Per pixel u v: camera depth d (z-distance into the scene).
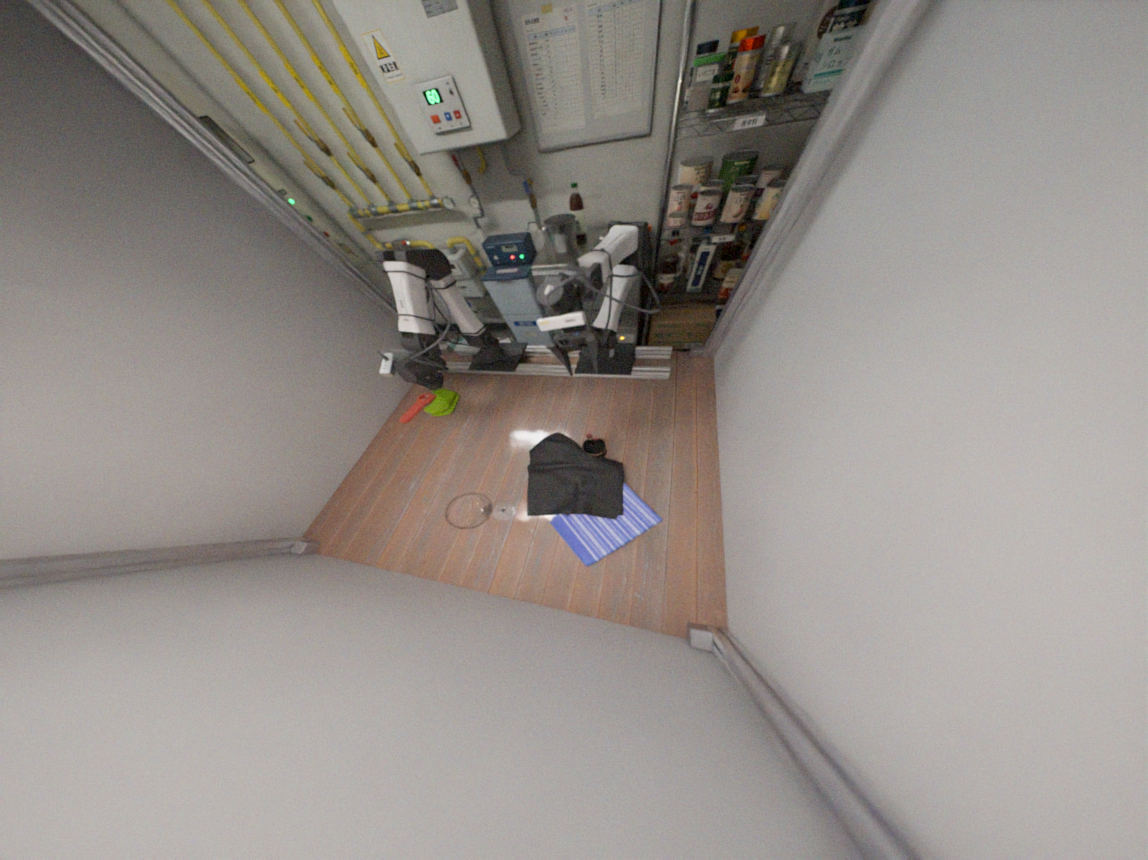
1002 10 0.191
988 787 0.145
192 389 0.492
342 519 0.707
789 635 0.316
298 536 0.688
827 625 0.264
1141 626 0.110
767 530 0.394
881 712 0.204
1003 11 0.190
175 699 0.224
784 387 0.404
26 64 0.333
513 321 1.877
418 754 0.206
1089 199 0.139
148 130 0.416
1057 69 0.158
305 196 1.514
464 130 1.035
